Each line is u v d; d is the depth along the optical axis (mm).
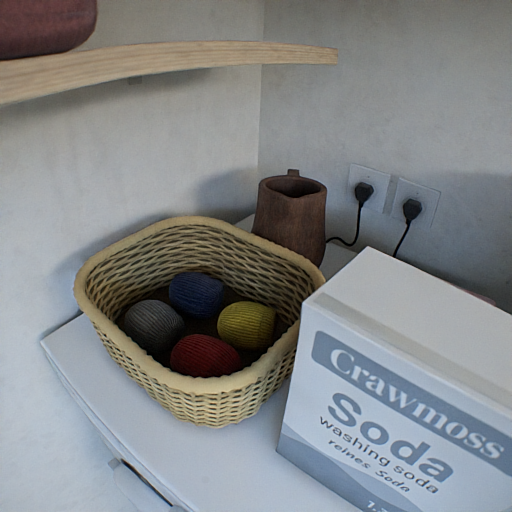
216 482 315
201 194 691
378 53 520
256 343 438
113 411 377
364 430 230
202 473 323
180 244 559
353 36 531
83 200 478
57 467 595
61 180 435
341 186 693
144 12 418
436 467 193
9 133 344
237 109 675
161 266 551
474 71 433
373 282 240
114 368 433
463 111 476
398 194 612
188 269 584
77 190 463
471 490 178
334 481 296
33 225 421
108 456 734
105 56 172
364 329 201
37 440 531
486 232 535
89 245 516
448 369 173
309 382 252
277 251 480
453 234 580
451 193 552
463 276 598
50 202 432
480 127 469
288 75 650
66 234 473
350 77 575
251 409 377
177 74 522
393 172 608
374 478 247
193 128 603
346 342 208
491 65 412
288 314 505
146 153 542
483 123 462
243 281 547
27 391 488
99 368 430
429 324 204
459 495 187
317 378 244
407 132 557
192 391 295
